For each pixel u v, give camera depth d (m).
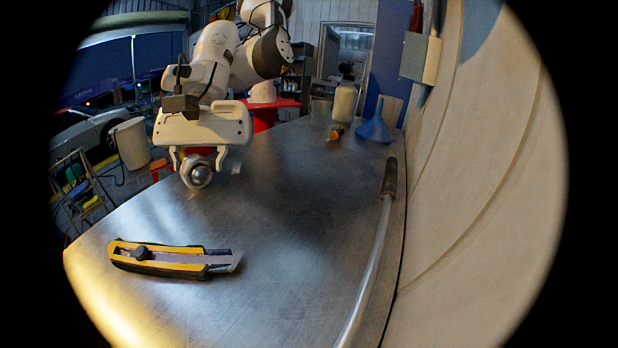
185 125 0.230
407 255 0.168
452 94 0.157
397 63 0.687
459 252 0.078
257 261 0.164
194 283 0.125
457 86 0.140
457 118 0.136
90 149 1.342
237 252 0.156
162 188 0.237
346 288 0.145
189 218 0.197
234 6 5.005
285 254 0.176
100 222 0.132
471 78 0.101
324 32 2.513
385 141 0.492
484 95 0.079
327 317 0.118
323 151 0.412
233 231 0.194
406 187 0.324
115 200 1.078
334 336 0.102
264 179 0.294
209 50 0.212
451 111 0.157
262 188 0.273
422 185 0.218
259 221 0.214
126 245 0.115
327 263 0.170
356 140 0.503
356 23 2.124
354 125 0.651
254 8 0.270
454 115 0.146
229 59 0.252
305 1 2.213
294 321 0.113
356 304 0.116
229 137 0.247
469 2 0.064
